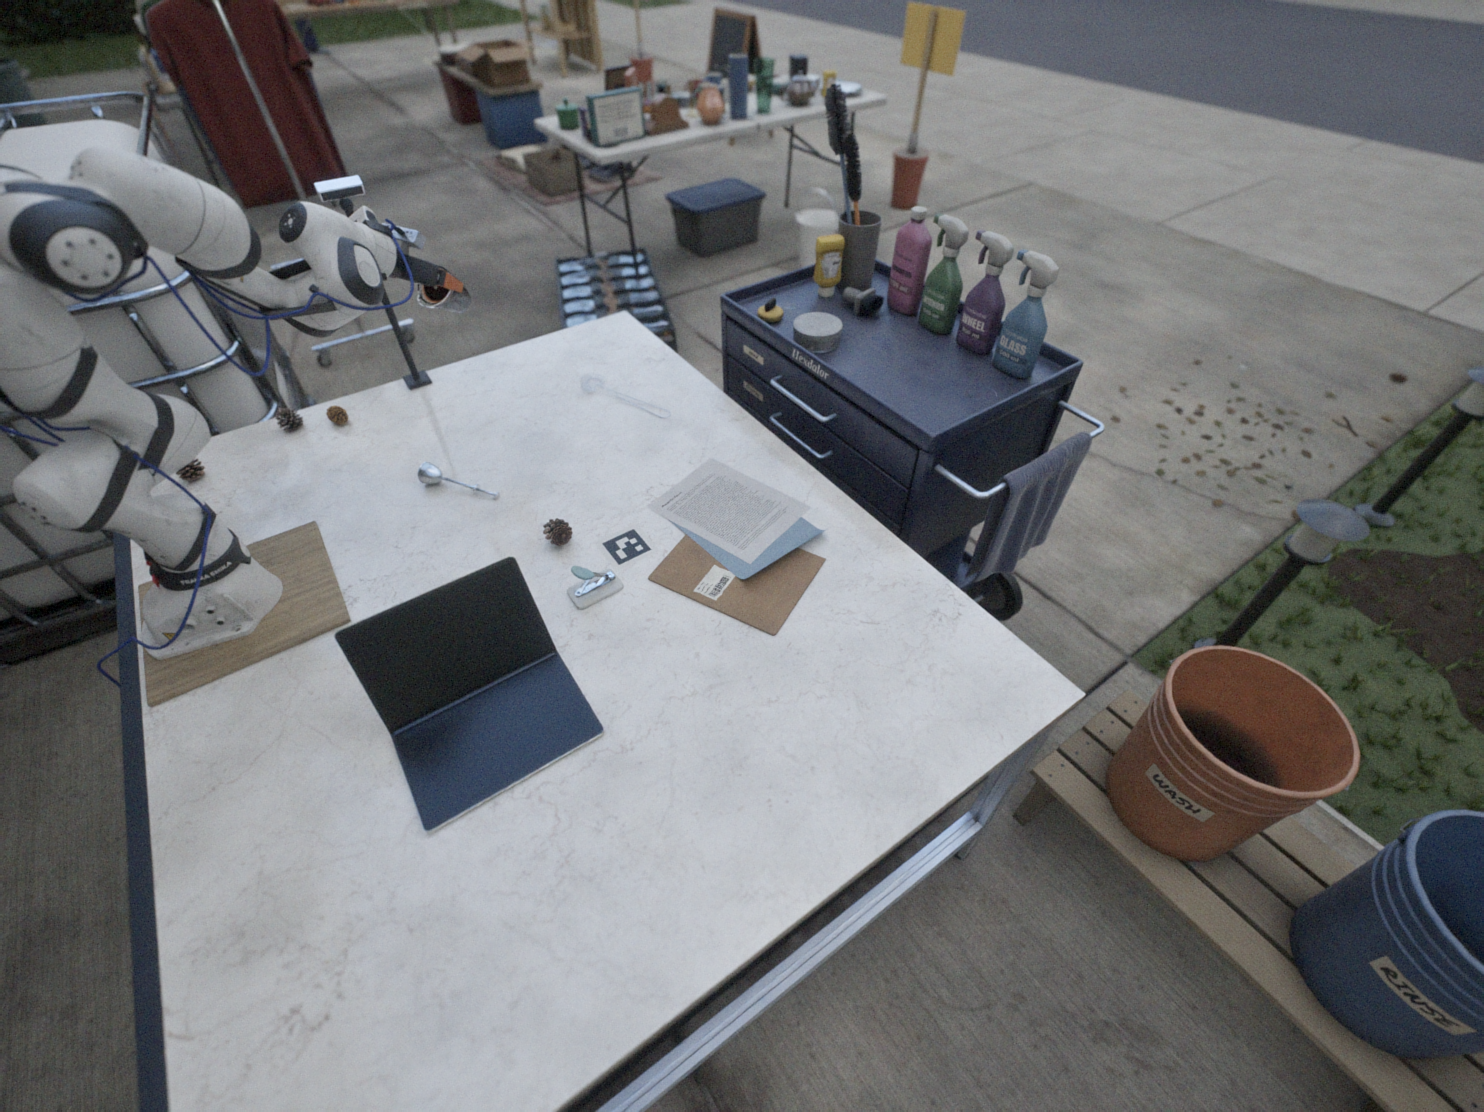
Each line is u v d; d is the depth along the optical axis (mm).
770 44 8504
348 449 1588
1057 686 1124
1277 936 1291
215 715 1099
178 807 993
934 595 1263
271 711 1103
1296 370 3125
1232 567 2275
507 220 4481
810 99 3712
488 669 1120
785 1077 1338
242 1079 771
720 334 3400
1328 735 1232
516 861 936
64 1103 1319
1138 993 1431
